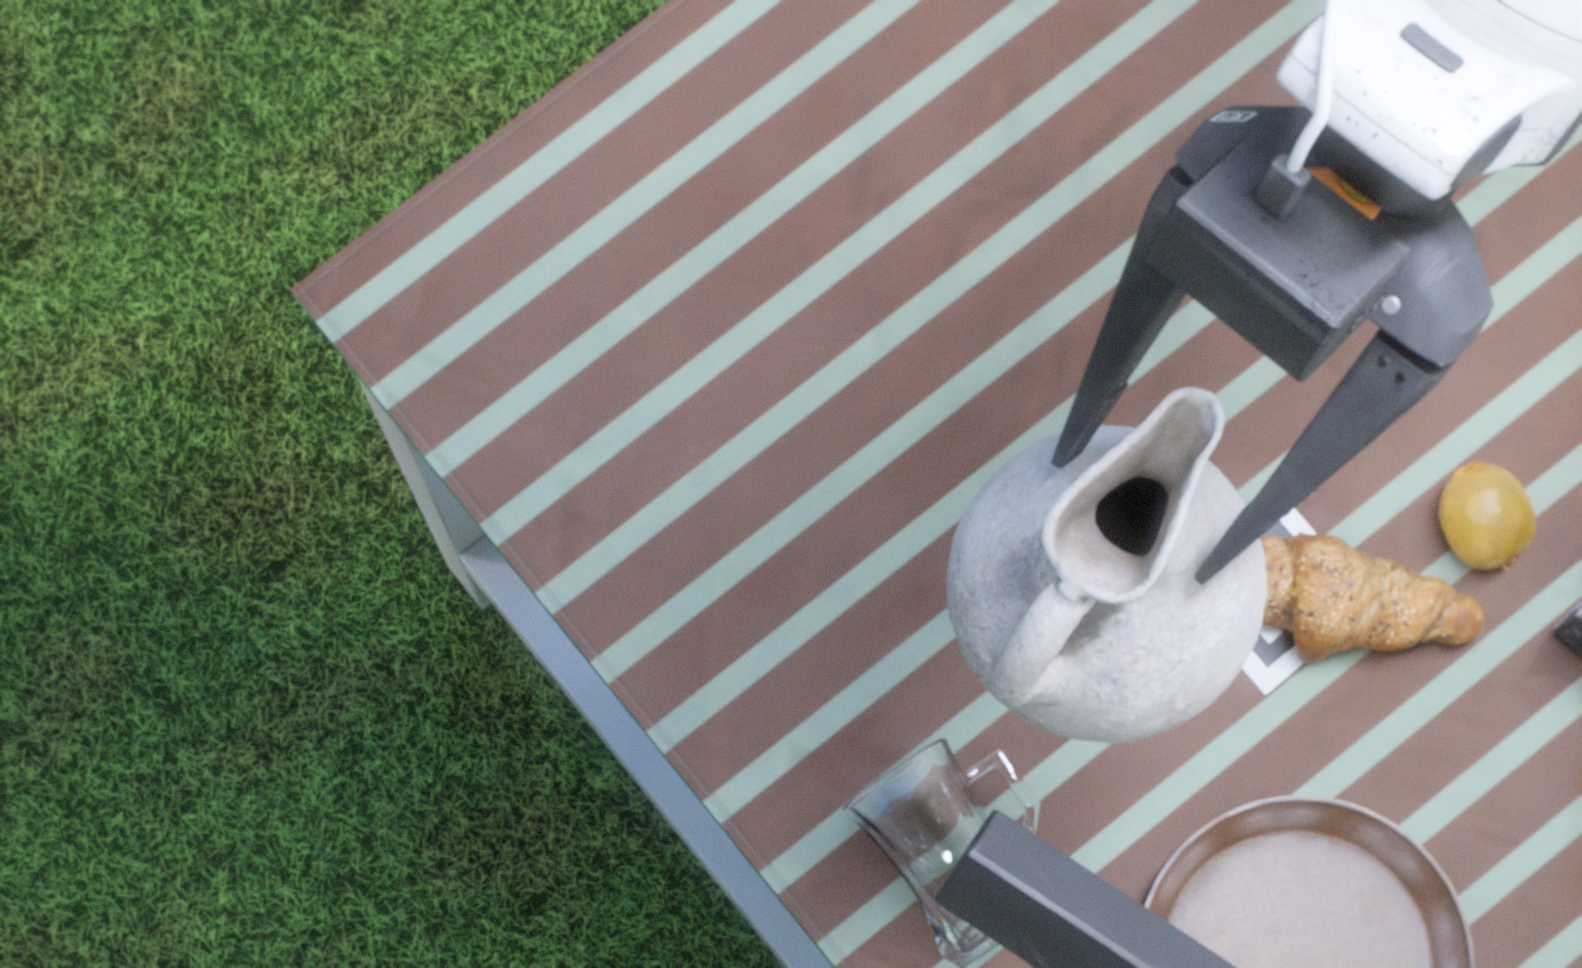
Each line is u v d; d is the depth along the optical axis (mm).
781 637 1431
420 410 1448
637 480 1443
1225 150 900
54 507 2185
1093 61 1473
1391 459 1443
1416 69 805
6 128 2227
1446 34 816
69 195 2220
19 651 2169
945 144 1467
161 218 2217
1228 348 1452
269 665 2168
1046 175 1464
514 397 1449
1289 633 1431
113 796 2154
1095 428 1003
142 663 2168
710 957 2136
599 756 2157
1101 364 973
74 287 2209
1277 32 1475
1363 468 1443
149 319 2206
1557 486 1441
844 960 1408
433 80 2232
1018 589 1029
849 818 1418
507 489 1442
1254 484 1442
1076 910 839
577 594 1434
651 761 1916
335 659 2168
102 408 2196
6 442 2192
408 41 2237
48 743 2159
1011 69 1472
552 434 1446
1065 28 1475
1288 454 947
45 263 2212
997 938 854
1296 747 1423
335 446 2191
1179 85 1471
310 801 2153
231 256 2212
